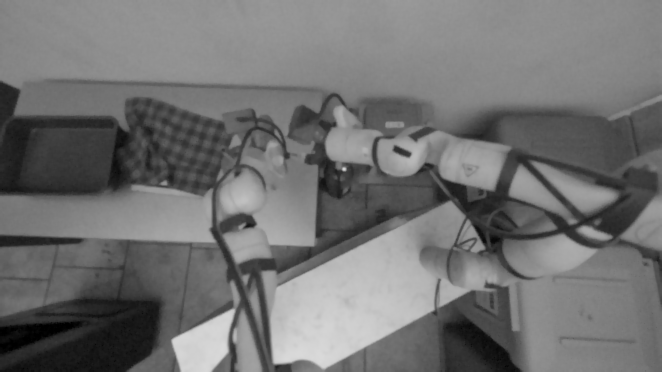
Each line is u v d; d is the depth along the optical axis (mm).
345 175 1154
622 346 863
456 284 651
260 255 387
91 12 744
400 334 1698
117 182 953
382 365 1661
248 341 334
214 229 390
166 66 983
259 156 553
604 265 922
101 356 1260
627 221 276
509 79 985
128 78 1073
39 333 1542
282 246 1808
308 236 921
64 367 1086
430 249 871
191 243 1817
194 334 877
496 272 603
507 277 563
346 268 920
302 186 957
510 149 356
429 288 908
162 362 1662
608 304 895
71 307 1537
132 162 973
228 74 1019
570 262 404
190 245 1810
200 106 1020
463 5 678
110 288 1750
